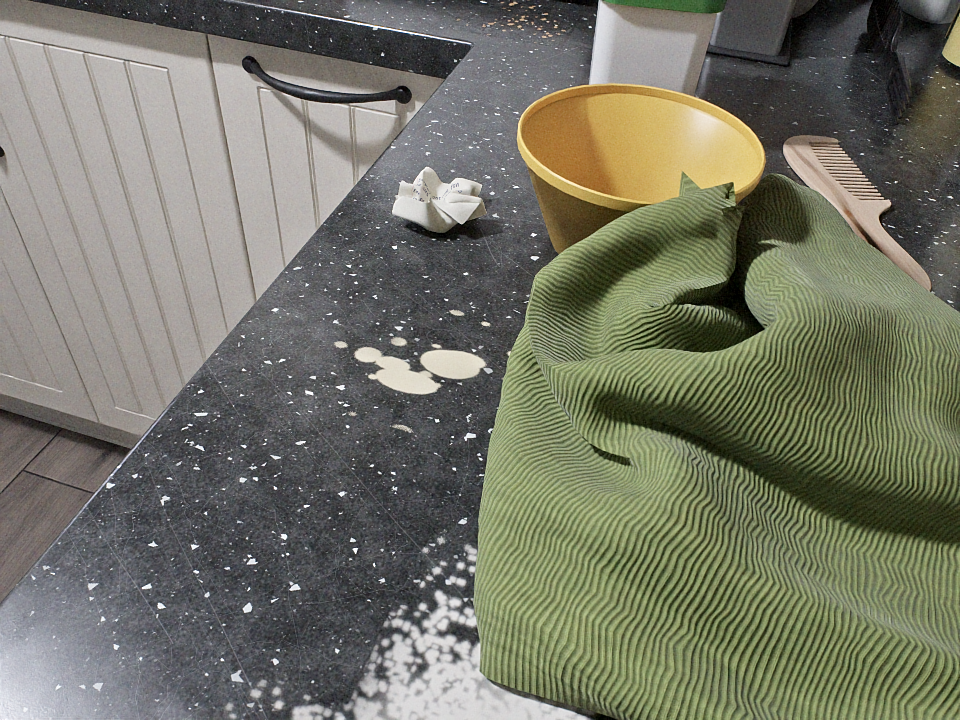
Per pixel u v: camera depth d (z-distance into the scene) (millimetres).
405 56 691
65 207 987
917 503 296
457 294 419
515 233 463
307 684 264
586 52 663
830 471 293
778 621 257
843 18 756
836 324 306
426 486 326
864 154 557
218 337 1063
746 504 297
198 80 799
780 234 410
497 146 537
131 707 255
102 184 939
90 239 1011
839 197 505
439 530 311
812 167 531
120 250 1008
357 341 388
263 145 828
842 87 639
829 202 480
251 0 708
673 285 345
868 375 308
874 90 638
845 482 294
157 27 773
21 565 1287
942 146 573
